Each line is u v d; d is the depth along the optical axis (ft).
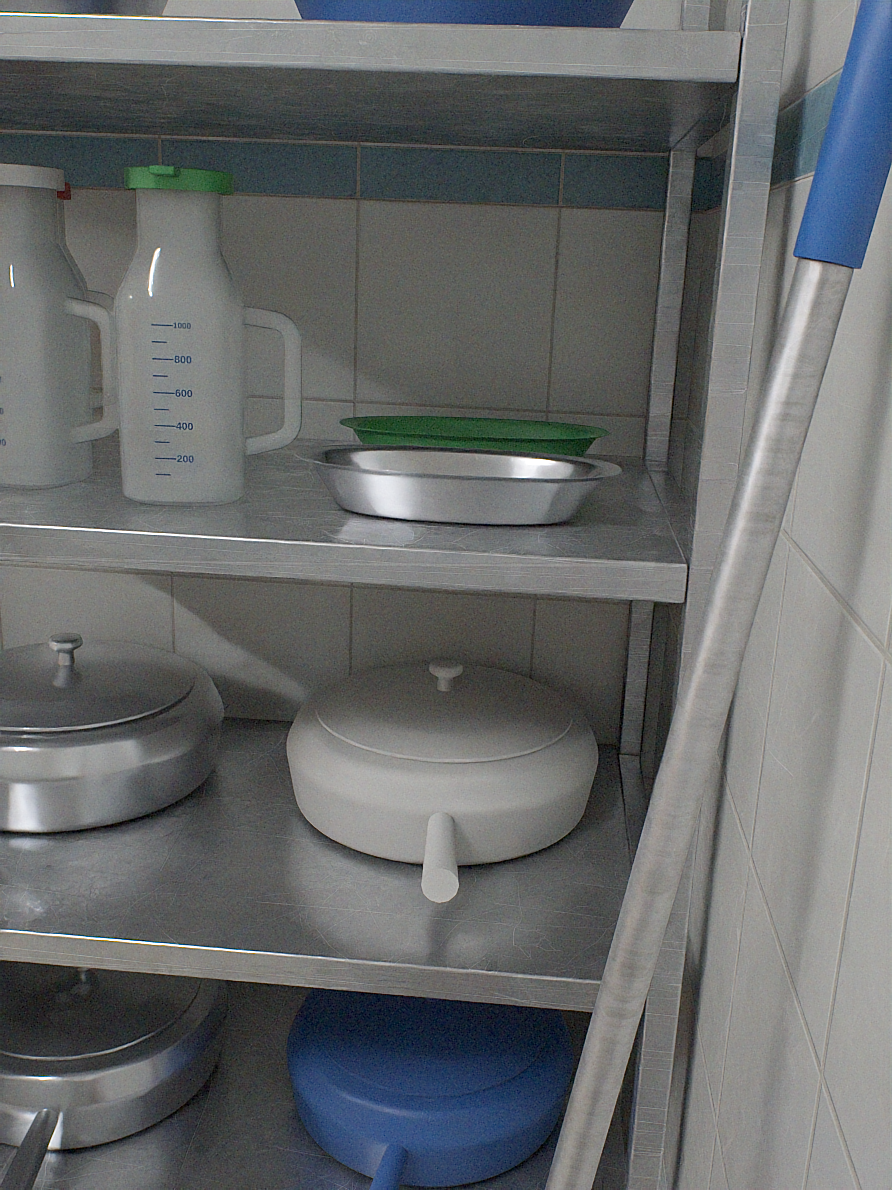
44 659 3.716
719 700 1.658
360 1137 3.522
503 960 2.851
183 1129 3.780
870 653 1.587
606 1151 3.767
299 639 4.185
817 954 1.765
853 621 1.682
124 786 3.368
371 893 3.126
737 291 2.319
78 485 3.027
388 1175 3.349
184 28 2.276
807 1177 1.742
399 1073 3.589
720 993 2.563
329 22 2.251
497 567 2.522
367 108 2.835
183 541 2.567
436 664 3.542
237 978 2.868
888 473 1.557
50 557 2.605
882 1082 1.423
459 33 2.236
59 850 3.279
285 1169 3.633
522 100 2.581
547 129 3.115
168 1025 3.816
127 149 3.768
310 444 3.837
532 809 3.248
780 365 1.534
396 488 2.722
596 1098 1.857
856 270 1.790
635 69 2.227
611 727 4.176
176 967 2.874
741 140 2.242
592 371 3.836
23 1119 3.582
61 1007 3.794
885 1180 1.389
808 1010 1.798
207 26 2.271
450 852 2.921
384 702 3.504
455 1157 3.503
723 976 2.540
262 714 4.279
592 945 2.930
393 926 2.976
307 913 3.018
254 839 3.386
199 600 4.177
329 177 3.739
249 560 2.566
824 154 1.468
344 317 3.857
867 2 1.413
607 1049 1.832
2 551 2.610
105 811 3.370
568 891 3.178
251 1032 4.264
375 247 3.786
